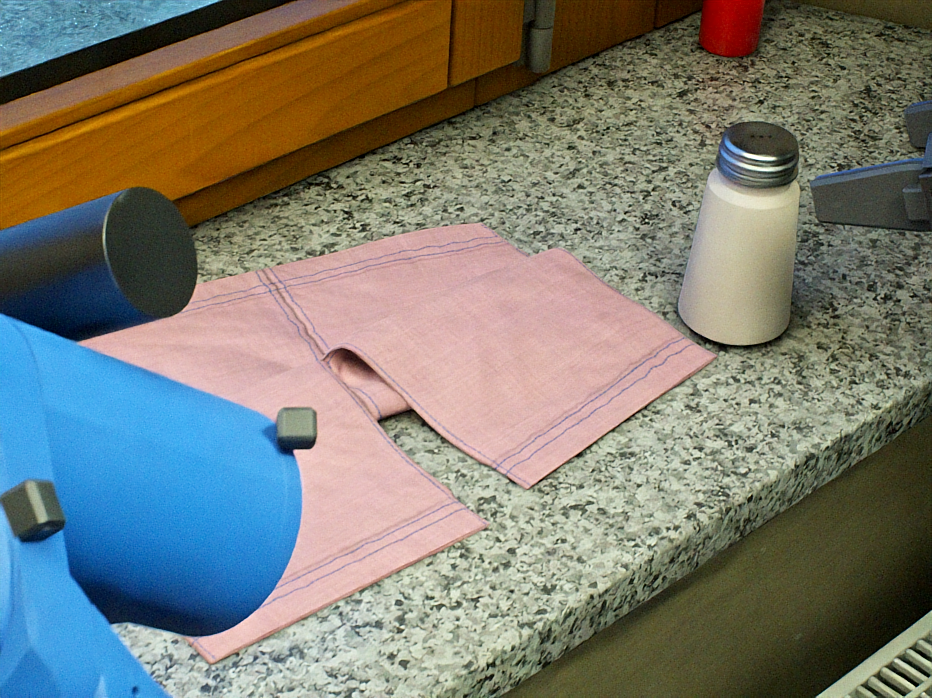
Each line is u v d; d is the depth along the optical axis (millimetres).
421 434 980
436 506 934
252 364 1013
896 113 1258
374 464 954
